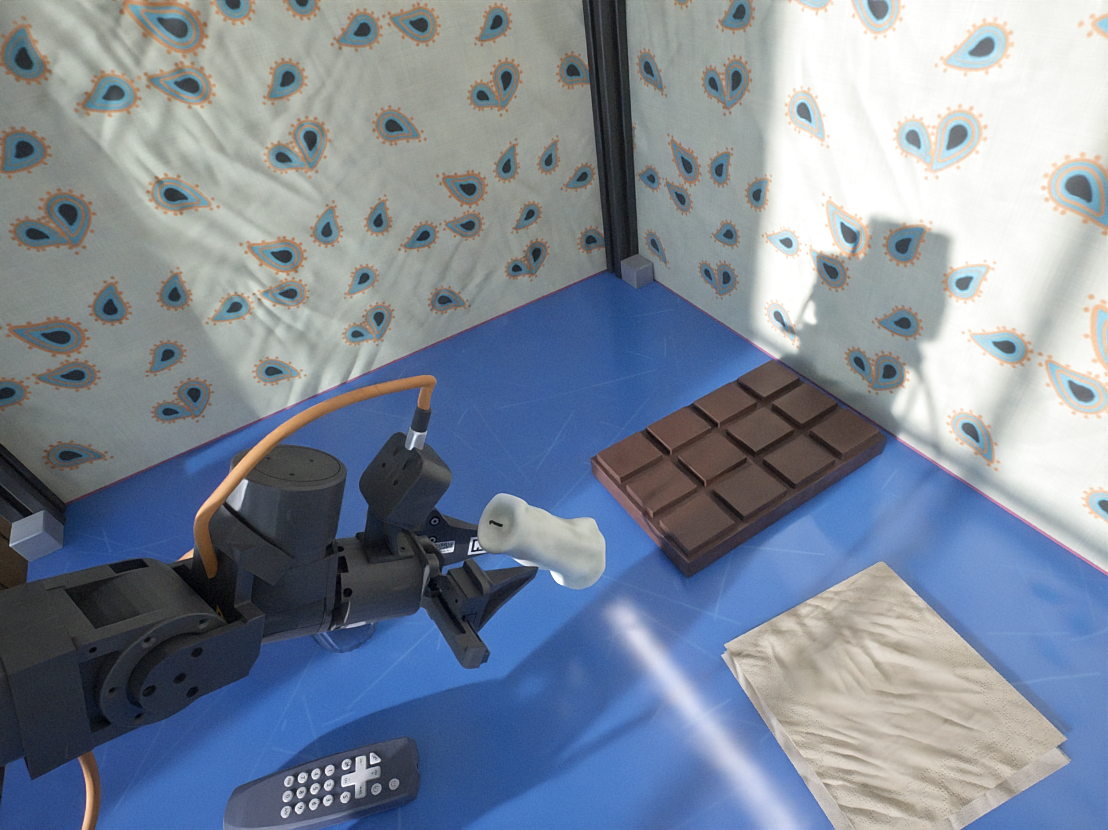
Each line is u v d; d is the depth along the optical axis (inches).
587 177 37.32
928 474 26.54
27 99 23.11
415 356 37.57
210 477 32.04
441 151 32.03
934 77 20.03
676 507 25.67
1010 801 17.83
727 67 27.29
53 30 22.50
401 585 15.82
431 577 16.73
